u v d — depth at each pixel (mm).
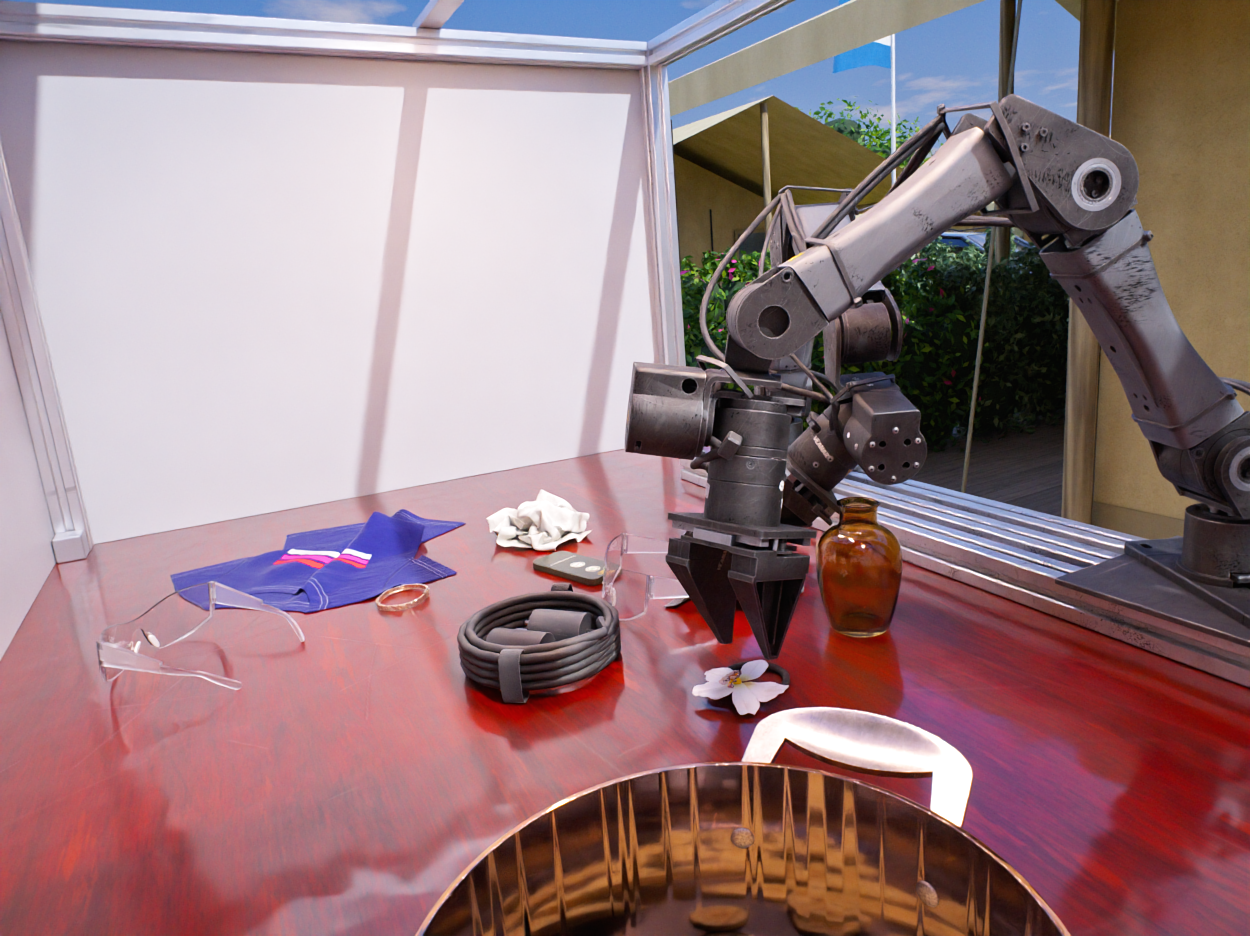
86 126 1184
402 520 1157
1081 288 656
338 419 1409
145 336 1259
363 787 598
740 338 625
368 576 1031
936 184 606
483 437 1533
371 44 1304
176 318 1274
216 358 1308
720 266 917
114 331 1239
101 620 958
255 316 1324
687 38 1400
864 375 824
